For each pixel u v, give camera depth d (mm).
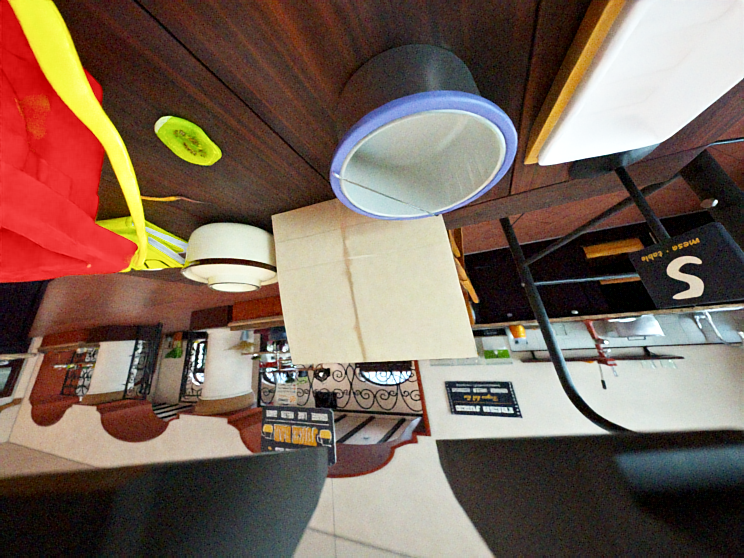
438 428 2469
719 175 294
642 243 1863
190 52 140
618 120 181
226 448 3480
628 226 1891
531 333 2367
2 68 95
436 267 239
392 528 2387
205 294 3297
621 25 110
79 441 5070
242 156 217
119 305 3622
